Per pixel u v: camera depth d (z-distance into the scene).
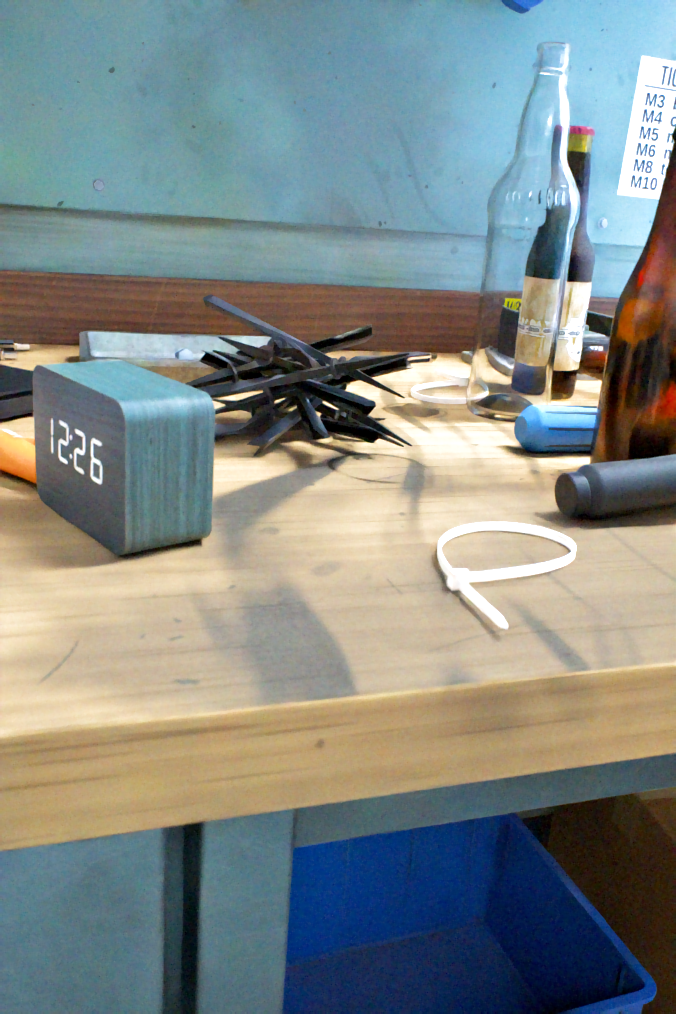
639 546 0.487
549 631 0.380
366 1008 1.007
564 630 0.382
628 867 1.032
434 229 1.024
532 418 0.643
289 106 0.933
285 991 1.020
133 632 0.352
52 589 0.383
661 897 0.970
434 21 0.951
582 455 0.661
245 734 0.311
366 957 1.074
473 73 0.981
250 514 0.489
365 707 0.323
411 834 1.061
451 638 0.367
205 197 0.936
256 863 0.381
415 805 0.404
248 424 0.587
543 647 0.366
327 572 0.422
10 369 0.695
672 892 0.951
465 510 0.522
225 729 0.308
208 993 0.395
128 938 0.367
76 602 0.373
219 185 0.937
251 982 0.401
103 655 0.333
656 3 1.020
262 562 0.427
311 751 0.322
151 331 0.953
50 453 0.462
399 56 0.951
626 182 1.079
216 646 0.346
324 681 0.327
